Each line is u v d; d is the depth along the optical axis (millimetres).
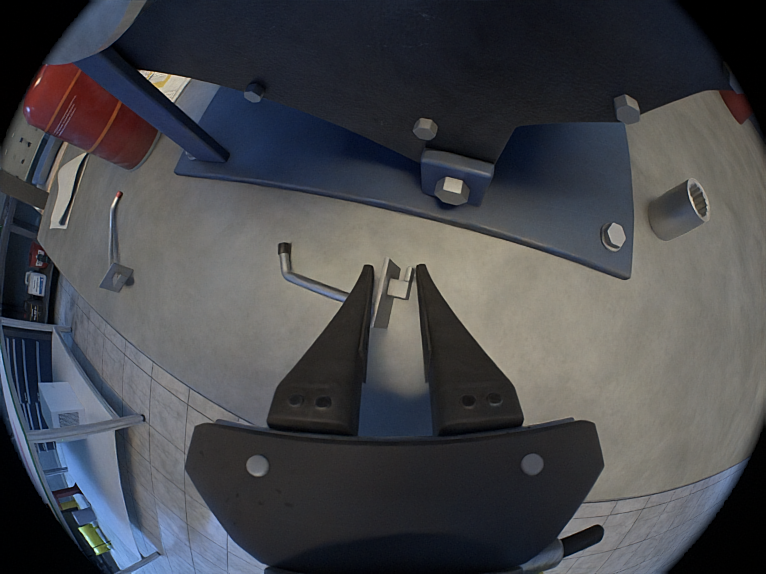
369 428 151
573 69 54
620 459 124
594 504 810
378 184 161
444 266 158
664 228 129
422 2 50
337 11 58
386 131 120
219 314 172
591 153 147
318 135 171
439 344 98
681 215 109
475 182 126
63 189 243
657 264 139
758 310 102
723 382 109
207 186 188
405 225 164
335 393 80
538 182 149
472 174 120
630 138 152
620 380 134
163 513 1056
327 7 56
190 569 969
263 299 169
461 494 51
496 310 151
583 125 150
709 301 125
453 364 89
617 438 128
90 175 234
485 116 91
